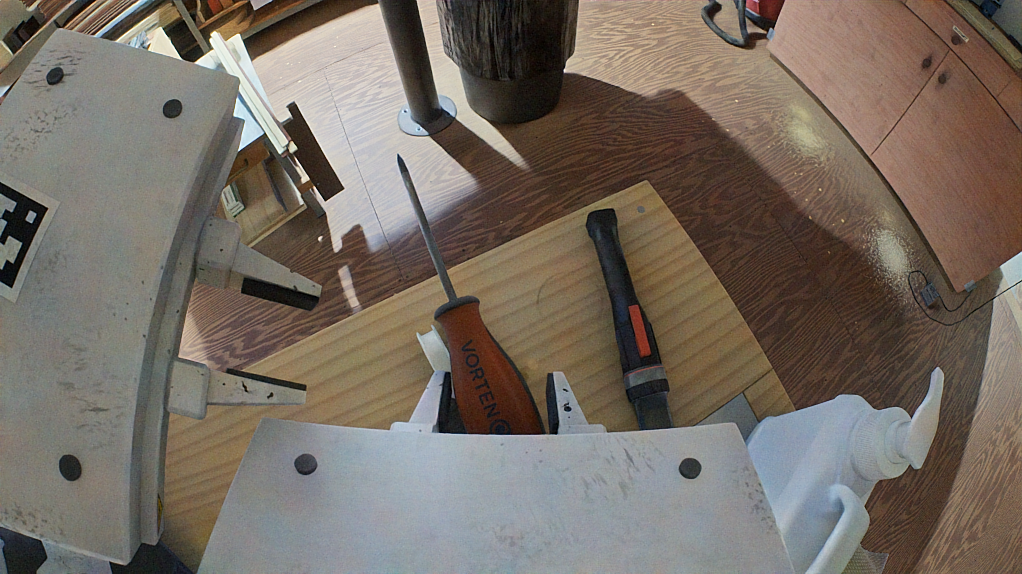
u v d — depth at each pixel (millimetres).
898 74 1021
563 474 99
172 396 89
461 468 101
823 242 1294
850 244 1284
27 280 58
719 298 409
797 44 1440
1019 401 907
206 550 71
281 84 1762
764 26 1782
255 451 99
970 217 932
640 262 429
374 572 75
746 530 80
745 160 1443
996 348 1030
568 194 1409
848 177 1404
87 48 75
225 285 121
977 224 906
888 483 933
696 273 421
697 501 90
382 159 1514
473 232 1371
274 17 1846
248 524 80
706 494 91
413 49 1242
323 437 106
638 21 1801
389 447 105
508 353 400
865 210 1339
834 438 208
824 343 1153
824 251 1280
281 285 121
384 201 1439
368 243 1378
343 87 1701
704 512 87
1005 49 547
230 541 75
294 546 78
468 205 1412
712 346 390
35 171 62
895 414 177
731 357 384
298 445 103
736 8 1870
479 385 149
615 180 1424
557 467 101
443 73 1684
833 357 1132
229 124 119
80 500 54
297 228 1422
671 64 1663
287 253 1385
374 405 387
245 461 96
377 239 1382
